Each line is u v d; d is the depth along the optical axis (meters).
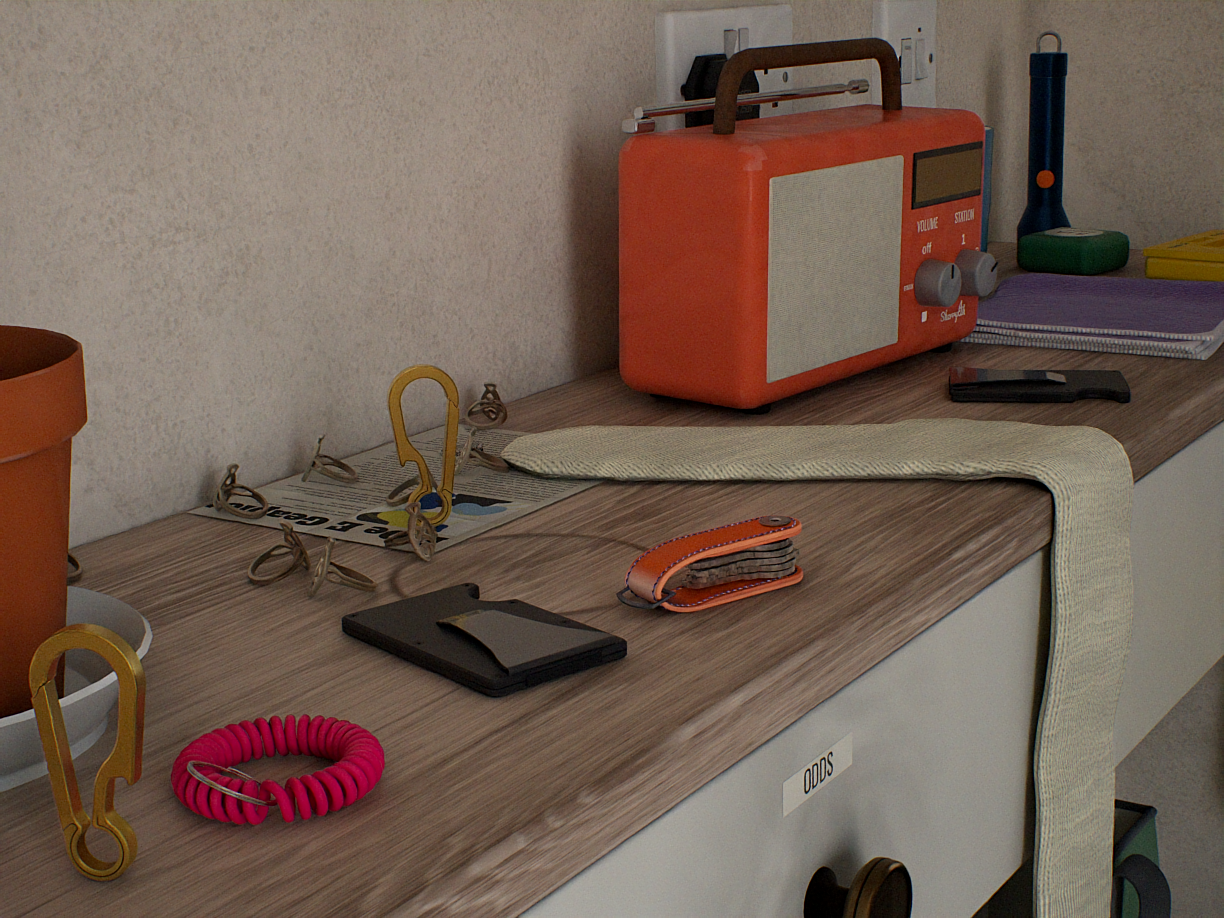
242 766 0.541
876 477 0.817
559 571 0.708
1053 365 1.039
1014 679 0.791
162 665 0.622
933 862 0.739
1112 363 1.039
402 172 0.902
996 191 1.508
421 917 0.459
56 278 0.737
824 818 0.652
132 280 0.769
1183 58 1.463
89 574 0.720
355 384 0.891
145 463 0.786
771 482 0.821
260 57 0.816
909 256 1.015
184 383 0.800
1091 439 0.838
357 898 0.461
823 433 0.870
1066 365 1.038
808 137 0.935
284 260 0.842
